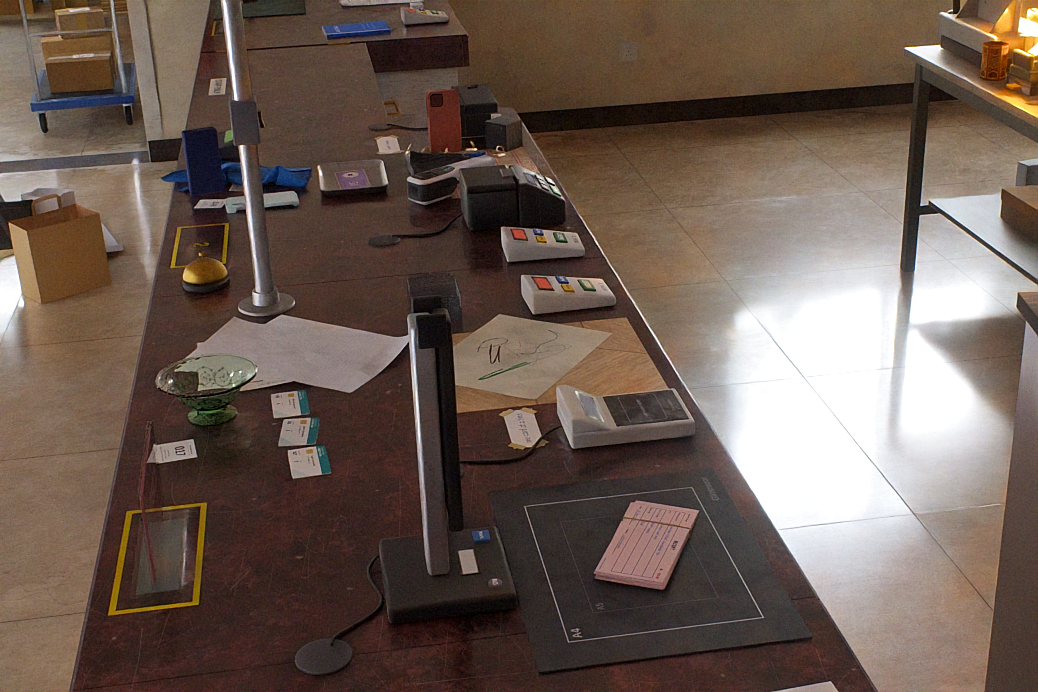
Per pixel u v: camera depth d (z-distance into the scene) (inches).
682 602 66.06
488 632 64.63
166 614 66.82
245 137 95.50
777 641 63.14
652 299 189.61
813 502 140.50
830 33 267.54
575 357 91.38
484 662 62.61
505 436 81.94
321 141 139.79
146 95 251.36
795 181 233.64
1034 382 94.40
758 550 69.87
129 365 175.87
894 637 120.02
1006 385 162.66
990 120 262.55
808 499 141.05
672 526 71.15
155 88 251.14
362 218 118.12
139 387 89.63
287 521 74.13
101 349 180.64
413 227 115.63
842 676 60.90
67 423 161.89
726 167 241.92
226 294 103.57
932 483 143.11
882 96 273.88
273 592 68.17
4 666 120.59
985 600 124.47
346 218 118.25
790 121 266.70
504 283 103.72
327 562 70.42
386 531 72.88
